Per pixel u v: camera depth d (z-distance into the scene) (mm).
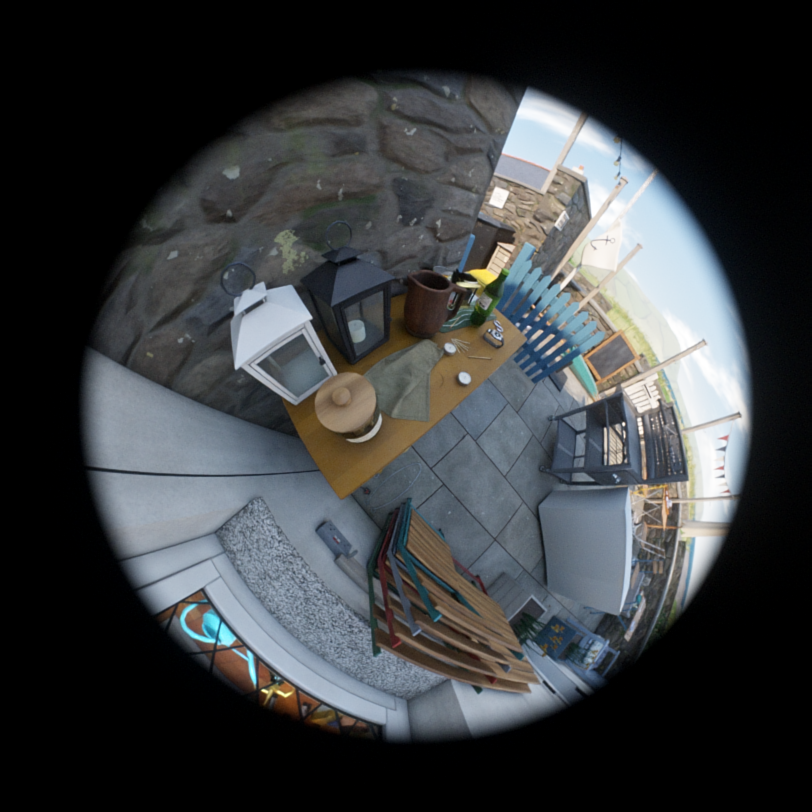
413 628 151
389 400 393
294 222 161
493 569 942
